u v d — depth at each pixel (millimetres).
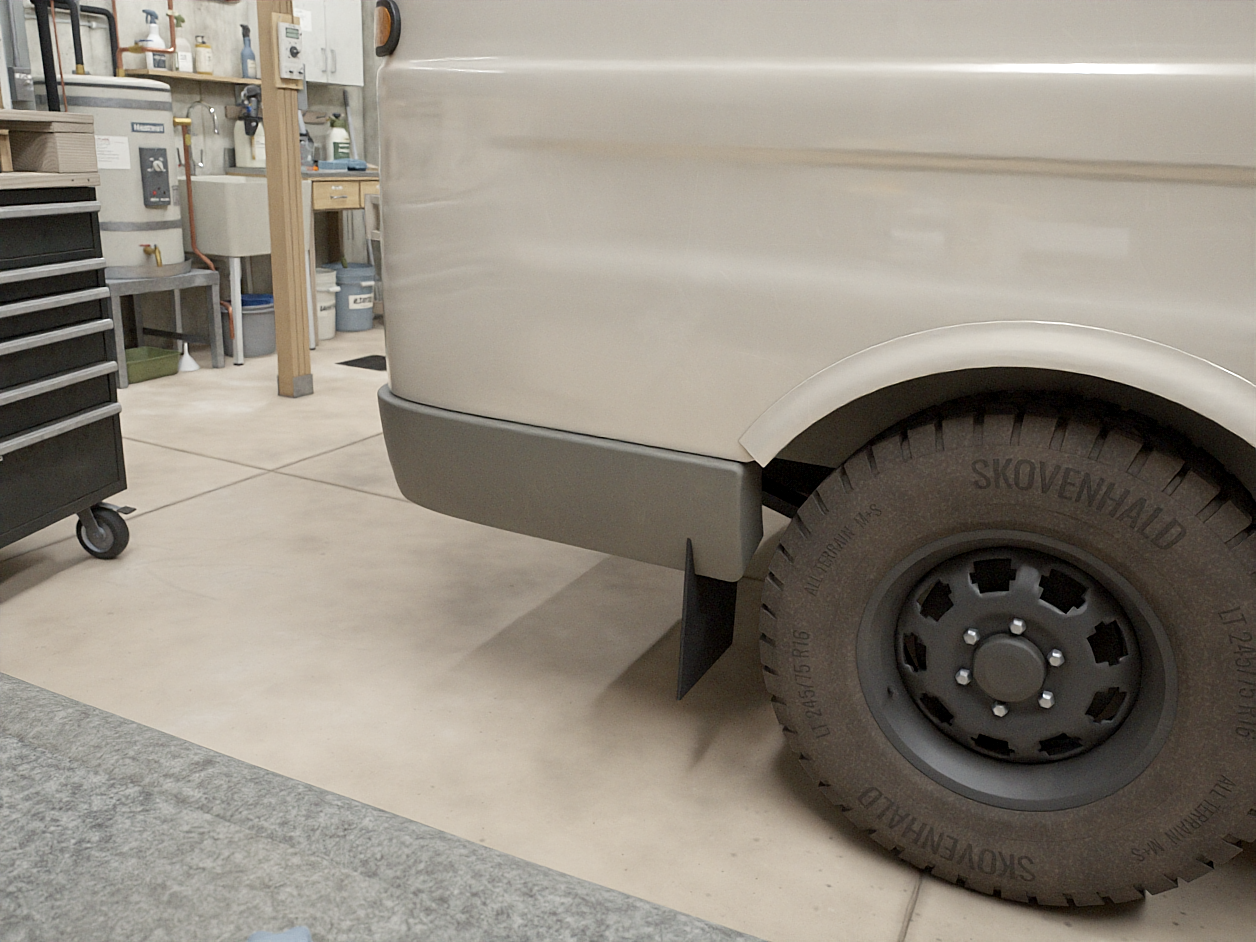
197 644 2313
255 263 5858
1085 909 1608
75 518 3017
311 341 5474
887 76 1346
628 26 1496
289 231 4296
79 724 531
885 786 1632
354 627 2424
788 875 1655
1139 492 1357
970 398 1588
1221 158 1207
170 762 503
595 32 1521
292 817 467
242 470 3507
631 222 1571
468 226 1692
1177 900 1637
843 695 1630
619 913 418
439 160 1688
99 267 2532
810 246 1458
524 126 1598
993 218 1342
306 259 5340
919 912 1586
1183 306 1268
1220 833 1420
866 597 1581
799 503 2022
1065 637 1481
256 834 457
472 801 1806
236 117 5541
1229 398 1257
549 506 1784
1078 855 1517
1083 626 1471
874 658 1622
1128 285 1291
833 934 1534
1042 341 1336
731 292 1518
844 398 1468
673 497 1651
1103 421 1431
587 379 1669
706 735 2040
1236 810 1402
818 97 1390
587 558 2888
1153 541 1364
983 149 1317
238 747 1934
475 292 1720
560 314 1656
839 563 1571
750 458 1585
